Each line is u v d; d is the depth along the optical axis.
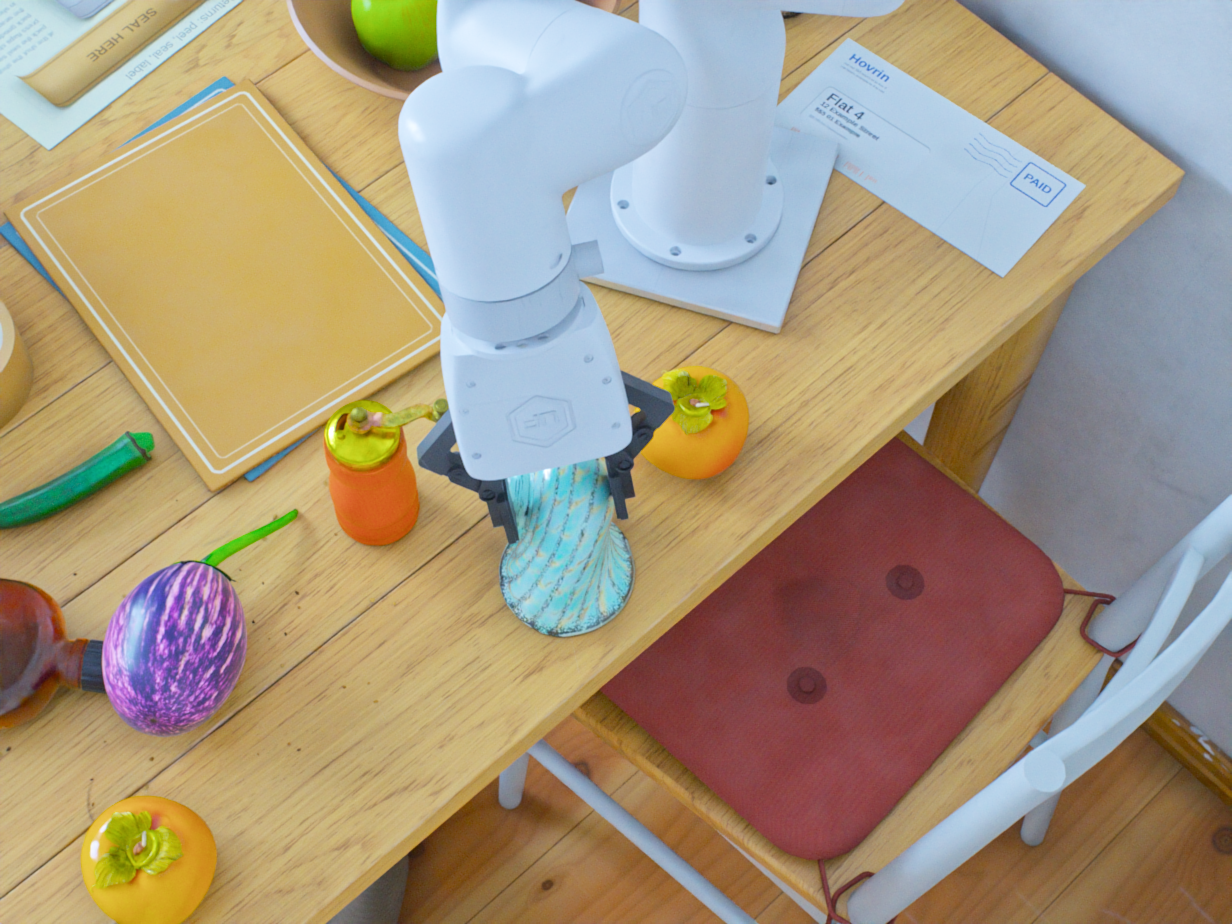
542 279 0.937
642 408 1.048
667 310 1.261
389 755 1.096
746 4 1.057
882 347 1.248
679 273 1.260
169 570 1.084
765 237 1.265
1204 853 1.833
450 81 0.900
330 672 1.123
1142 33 1.305
